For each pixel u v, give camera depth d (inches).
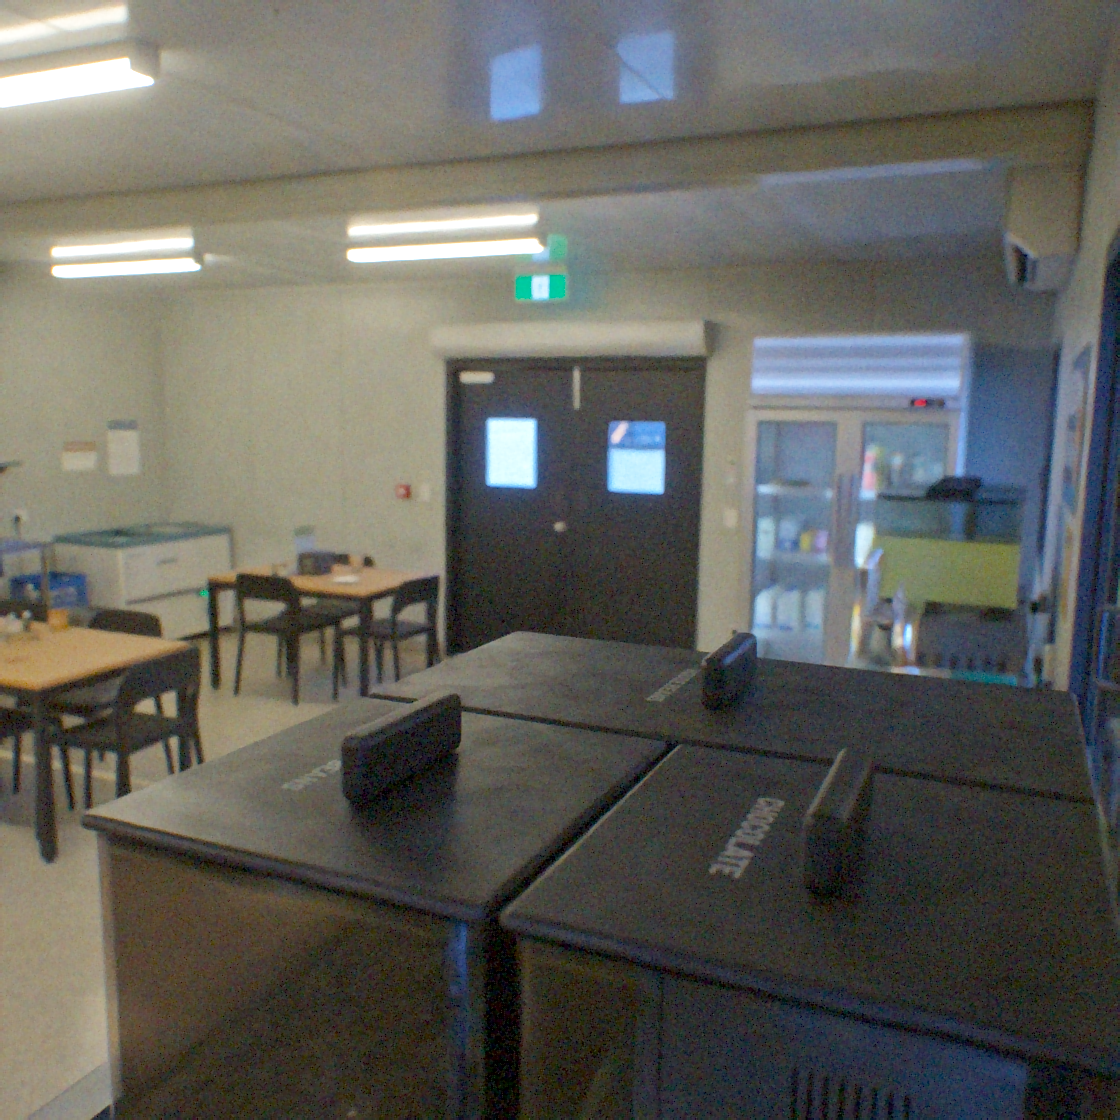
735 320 253.16
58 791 190.20
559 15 94.05
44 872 157.20
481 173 147.78
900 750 16.63
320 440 307.67
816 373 218.58
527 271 259.05
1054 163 128.81
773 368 222.09
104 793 189.56
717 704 18.69
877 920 11.00
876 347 213.04
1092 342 89.09
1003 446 232.39
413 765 14.98
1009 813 14.04
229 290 314.12
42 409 289.01
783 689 20.22
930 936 10.68
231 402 319.37
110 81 105.62
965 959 10.23
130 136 138.44
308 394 307.31
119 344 311.88
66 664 167.13
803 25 95.47
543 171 143.94
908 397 211.73
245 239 221.95
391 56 105.58
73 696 188.88
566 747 16.52
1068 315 148.17
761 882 11.85
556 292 257.17
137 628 199.18
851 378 215.82
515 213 188.30
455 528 294.87
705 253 231.64
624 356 265.60
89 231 182.68
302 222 200.74
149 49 103.01
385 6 92.51
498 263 252.19
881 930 10.79
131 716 177.05
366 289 294.57
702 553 264.07
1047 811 14.13
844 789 12.21
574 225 199.39
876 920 11.00
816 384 218.86
